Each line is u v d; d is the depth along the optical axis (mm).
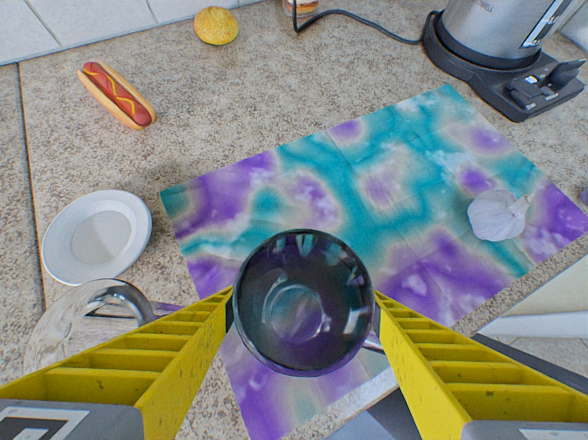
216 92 383
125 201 287
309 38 446
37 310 251
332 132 357
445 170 337
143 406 55
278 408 224
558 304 698
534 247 296
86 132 344
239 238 288
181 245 282
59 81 382
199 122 358
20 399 61
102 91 349
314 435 218
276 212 303
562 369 335
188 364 77
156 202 304
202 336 87
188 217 296
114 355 74
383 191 320
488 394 62
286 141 349
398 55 435
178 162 329
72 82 382
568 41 471
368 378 236
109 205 288
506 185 330
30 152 328
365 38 452
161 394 62
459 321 260
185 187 312
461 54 395
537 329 771
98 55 409
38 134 340
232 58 417
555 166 347
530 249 295
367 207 310
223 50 424
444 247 292
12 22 359
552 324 721
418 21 480
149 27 441
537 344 1094
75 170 319
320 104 380
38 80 382
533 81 385
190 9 446
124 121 324
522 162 347
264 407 224
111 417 52
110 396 65
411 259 285
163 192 308
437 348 80
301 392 230
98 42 423
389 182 326
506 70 395
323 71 411
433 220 306
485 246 294
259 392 228
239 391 228
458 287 273
